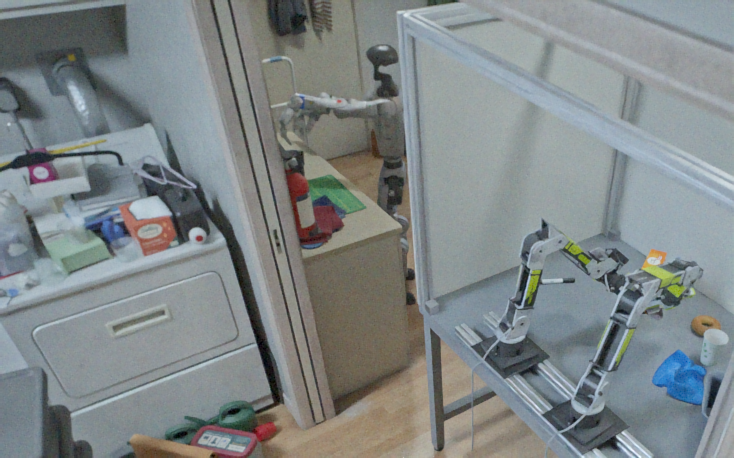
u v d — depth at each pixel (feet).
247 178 7.051
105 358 7.930
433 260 7.610
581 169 8.254
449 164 6.964
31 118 8.888
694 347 7.548
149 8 7.178
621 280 6.954
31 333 7.258
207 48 6.117
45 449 6.001
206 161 7.934
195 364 8.860
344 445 9.597
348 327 9.572
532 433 9.944
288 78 14.275
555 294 8.151
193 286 8.104
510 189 7.709
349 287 9.166
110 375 8.093
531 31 2.587
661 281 5.829
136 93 9.479
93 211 7.610
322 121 15.302
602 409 6.212
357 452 9.515
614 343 6.080
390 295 9.725
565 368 7.184
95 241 7.430
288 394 9.742
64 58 8.648
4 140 8.842
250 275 8.534
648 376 7.157
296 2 12.969
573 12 2.315
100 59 8.989
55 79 8.710
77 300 7.355
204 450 8.342
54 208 8.054
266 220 7.501
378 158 16.172
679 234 8.240
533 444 9.788
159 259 7.643
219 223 8.776
